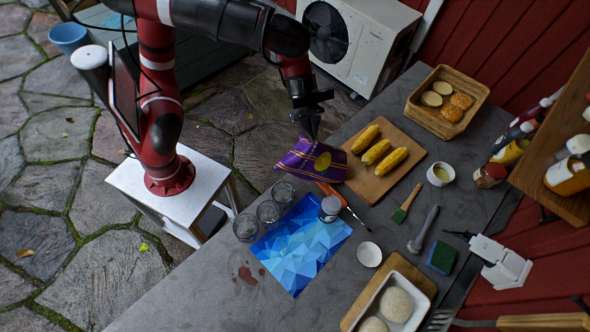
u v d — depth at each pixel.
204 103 2.361
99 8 1.966
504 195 1.054
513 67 1.592
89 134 2.123
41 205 1.817
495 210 1.018
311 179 0.953
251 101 2.418
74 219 1.784
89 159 2.013
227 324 0.775
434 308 0.834
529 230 0.752
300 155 0.850
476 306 0.718
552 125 0.706
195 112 2.305
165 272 1.662
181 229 1.651
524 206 0.885
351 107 2.459
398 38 1.622
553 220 0.703
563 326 0.392
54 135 2.096
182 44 2.071
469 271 0.843
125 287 1.607
